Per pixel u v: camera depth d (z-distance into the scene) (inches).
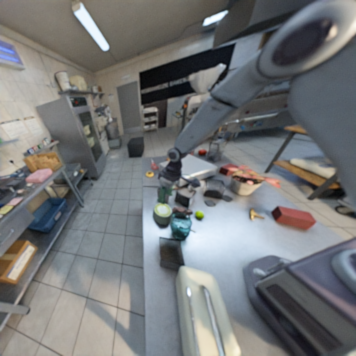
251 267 13.26
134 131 214.18
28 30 66.30
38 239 53.39
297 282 8.40
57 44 85.61
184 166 30.70
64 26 70.32
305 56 5.14
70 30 74.94
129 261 45.64
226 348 7.69
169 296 13.91
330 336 7.53
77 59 117.73
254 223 18.41
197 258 16.33
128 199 74.24
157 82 164.62
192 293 10.03
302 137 88.72
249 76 6.84
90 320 35.07
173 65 150.93
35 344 33.55
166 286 14.68
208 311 8.40
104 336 32.07
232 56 135.95
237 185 22.51
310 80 5.48
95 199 81.44
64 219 60.24
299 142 84.43
